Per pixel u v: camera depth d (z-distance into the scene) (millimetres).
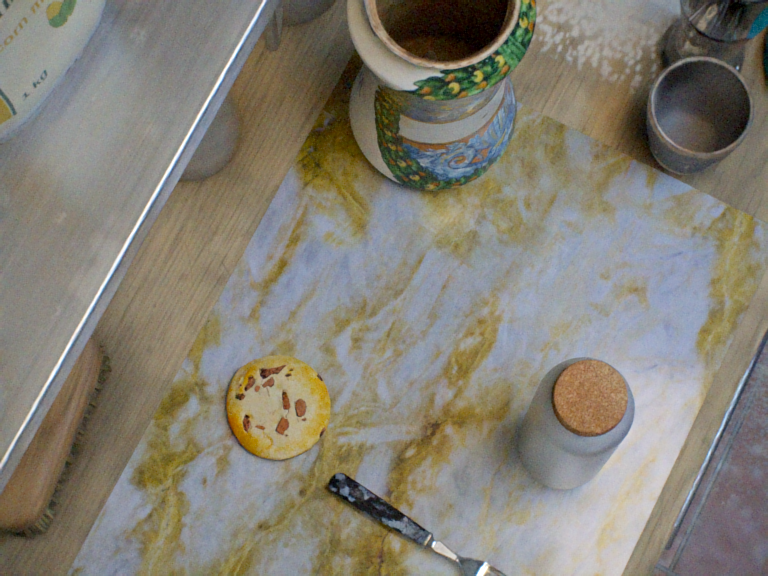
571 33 1532
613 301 1473
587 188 1497
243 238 1487
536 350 1462
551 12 1538
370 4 1261
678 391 1454
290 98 1518
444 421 1447
